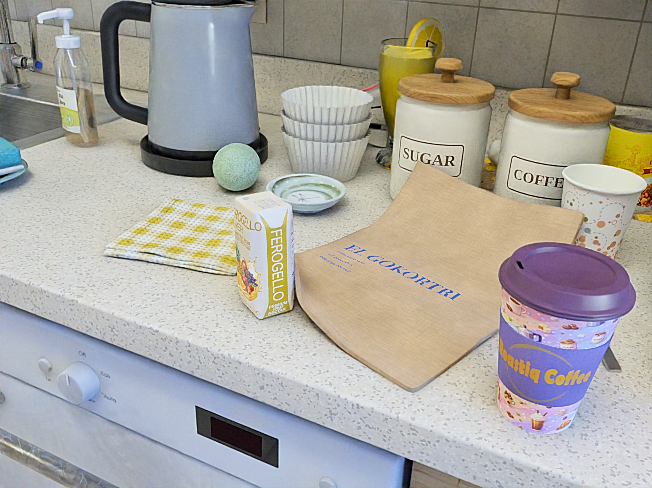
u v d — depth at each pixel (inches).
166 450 25.58
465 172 29.36
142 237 26.37
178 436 24.56
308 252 25.78
